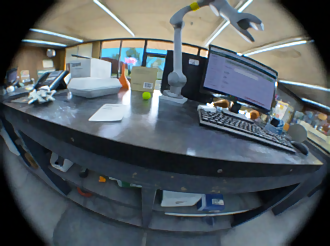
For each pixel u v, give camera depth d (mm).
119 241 463
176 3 1002
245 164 158
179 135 205
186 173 175
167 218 669
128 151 160
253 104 457
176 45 422
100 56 3208
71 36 1883
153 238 545
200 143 191
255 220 656
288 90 2930
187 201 433
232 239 526
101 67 586
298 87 2054
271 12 482
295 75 1556
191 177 189
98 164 200
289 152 221
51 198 516
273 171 169
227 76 455
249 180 193
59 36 1633
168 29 2049
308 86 1481
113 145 157
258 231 533
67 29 1419
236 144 212
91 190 427
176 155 155
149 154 158
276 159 173
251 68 414
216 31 1568
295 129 349
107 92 411
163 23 1759
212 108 426
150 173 192
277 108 2833
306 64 864
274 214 657
